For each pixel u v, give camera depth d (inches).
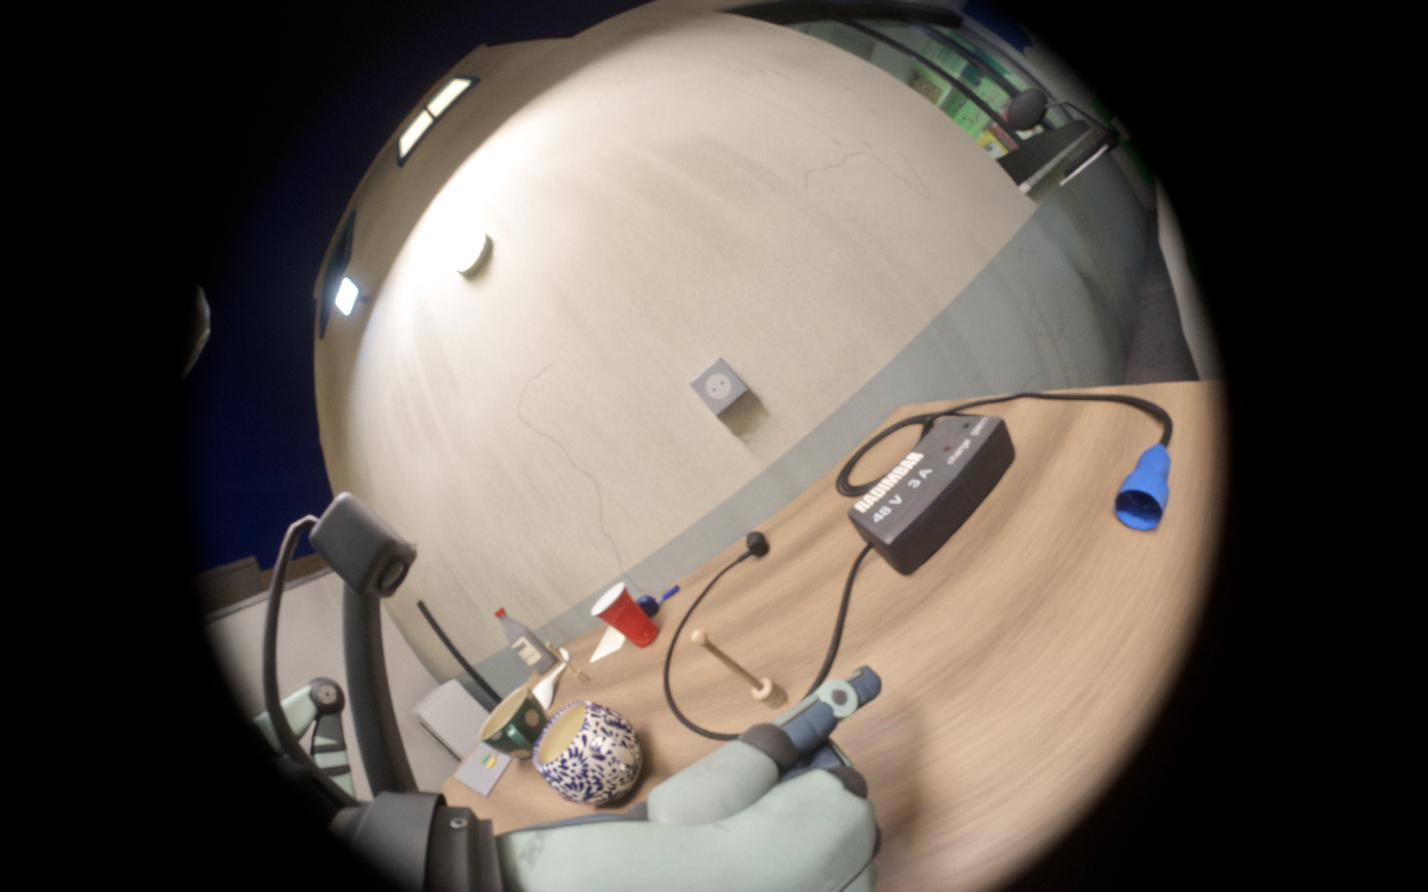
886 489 8.67
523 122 18.43
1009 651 2.39
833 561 10.41
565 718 6.80
